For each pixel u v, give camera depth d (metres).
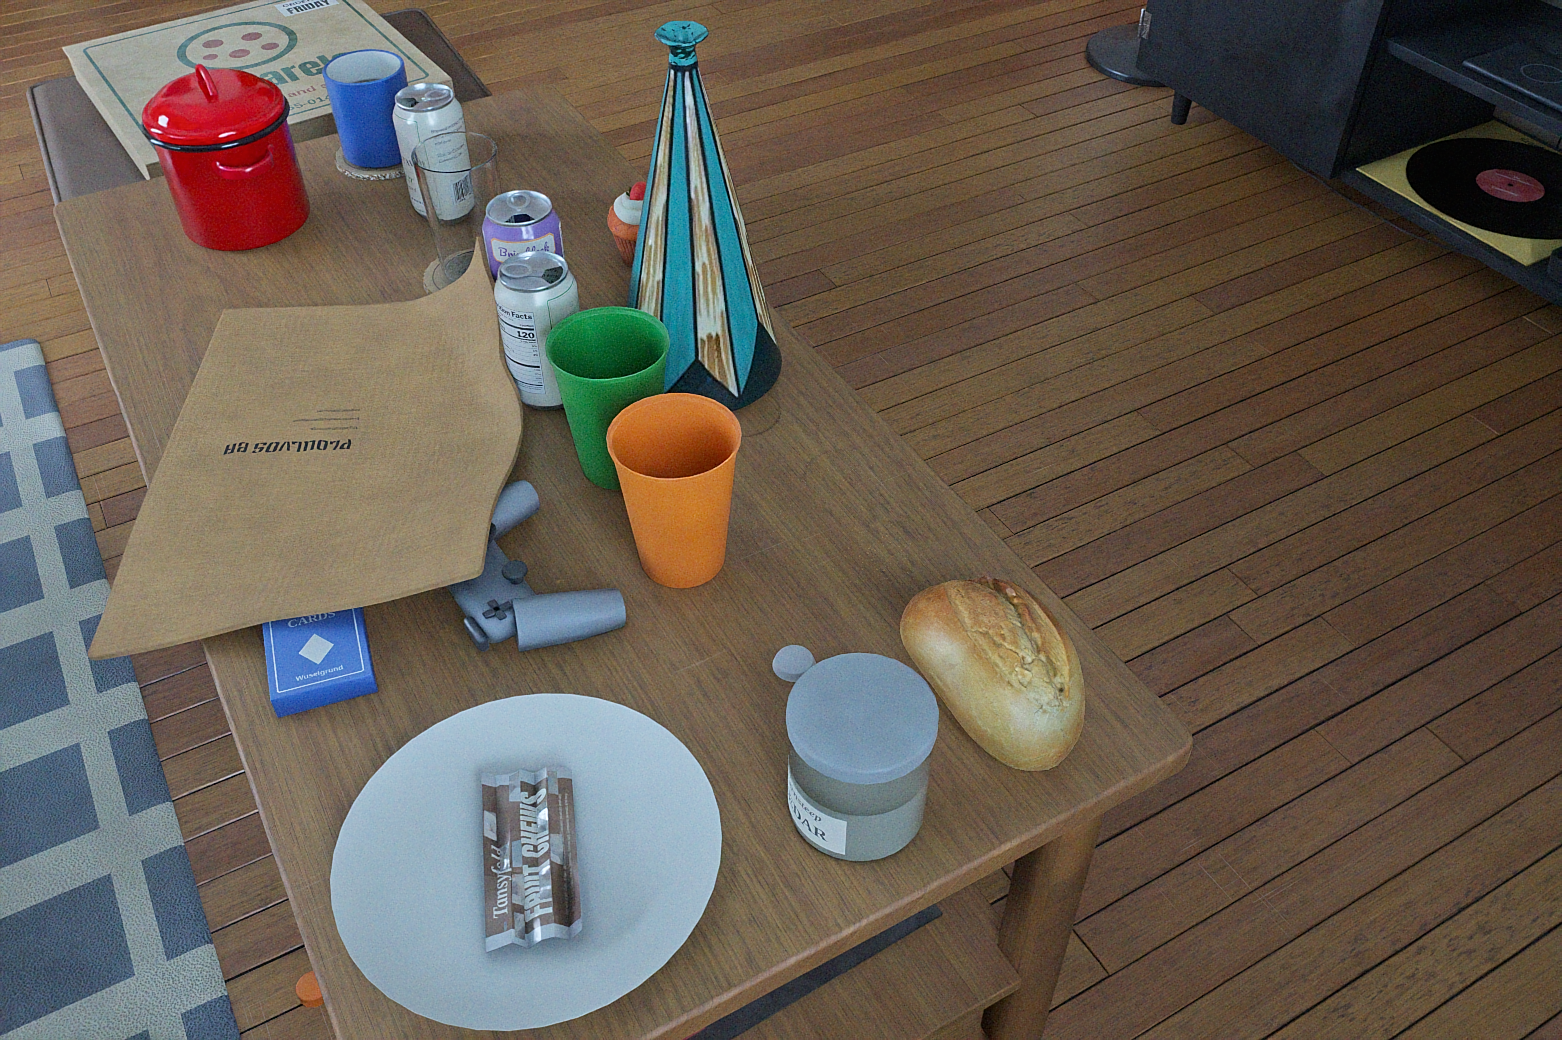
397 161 1.415
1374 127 2.082
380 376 1.160
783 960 0.770
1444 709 1.468
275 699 0.886
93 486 1.737
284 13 1.786
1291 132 2.140
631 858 0.818
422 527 0.971
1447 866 1.327
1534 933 1.274
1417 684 1.494
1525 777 1.403
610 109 2.486
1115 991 1.233
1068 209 2.226
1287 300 2.034
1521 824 1.362
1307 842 1.347
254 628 0.956
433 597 0.977
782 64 2.620
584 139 1.474
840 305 2.027
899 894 0.801
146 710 1.472
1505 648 1.531
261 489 1.054
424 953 0.770
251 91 1.254
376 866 0.807
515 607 0.914
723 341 1.091
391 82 1.363
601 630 0.935
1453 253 2.126
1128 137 2.403
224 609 0.949
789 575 0.992
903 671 0.798
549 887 0.790
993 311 2.018
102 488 1.734
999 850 0.824
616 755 0.868
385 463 1.075
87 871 1.321
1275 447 1.787
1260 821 1.365
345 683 0.898
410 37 1.846
